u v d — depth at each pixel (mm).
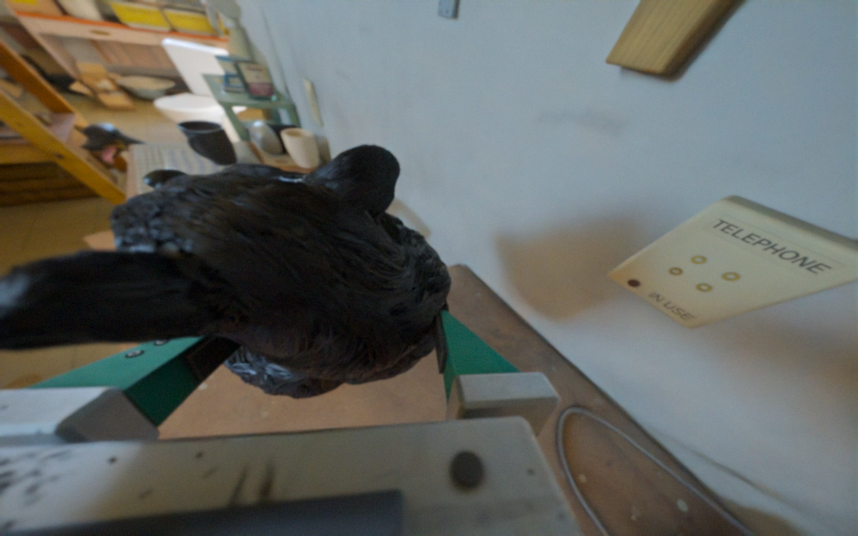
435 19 239
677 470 237
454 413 67
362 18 328
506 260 318
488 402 62
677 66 128
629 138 163
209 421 209
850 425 142
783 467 178
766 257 122
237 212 56
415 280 100
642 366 232
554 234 243
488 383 68
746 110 122
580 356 291
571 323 278
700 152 140
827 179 113
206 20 2443
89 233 1288
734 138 128
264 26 689
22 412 50
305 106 726
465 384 67
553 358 303
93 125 1133
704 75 127
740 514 221
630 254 195
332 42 422
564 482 217
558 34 167
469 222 345
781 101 113
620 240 196
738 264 132
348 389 244
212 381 231
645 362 227
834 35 97
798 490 177
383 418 230
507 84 212
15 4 1939
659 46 122
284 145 734
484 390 66
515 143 231
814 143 111
